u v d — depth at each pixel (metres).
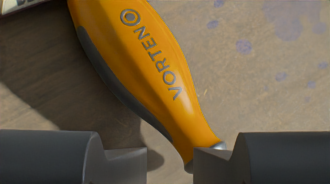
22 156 0.123
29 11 0.303
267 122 0.311
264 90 0.317
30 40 0.298
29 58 0.294
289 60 0.327
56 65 0.296
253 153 0.123
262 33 0.330
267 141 0.125
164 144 0.294
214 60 0.317
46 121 0.285
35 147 0.125
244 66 0.320
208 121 0.303
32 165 0.123
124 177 0.162
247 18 0.331
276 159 0.122
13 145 0.125
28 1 0.293
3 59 0.291
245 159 0.126
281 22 0.335
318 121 0.318
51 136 0.127
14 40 0.296
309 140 0.126
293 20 0.337
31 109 0.285
